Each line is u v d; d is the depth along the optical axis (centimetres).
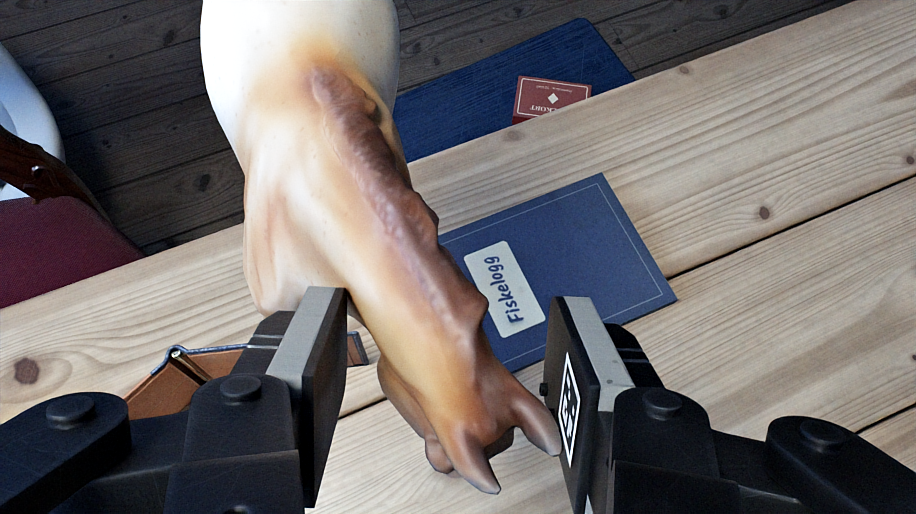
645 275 47.9
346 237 13.0
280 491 6.7
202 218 132.7
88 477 8.1
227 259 48.5
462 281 12.2
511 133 53.2
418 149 87.5
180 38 149.4
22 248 77.1
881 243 50.3
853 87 55.7
